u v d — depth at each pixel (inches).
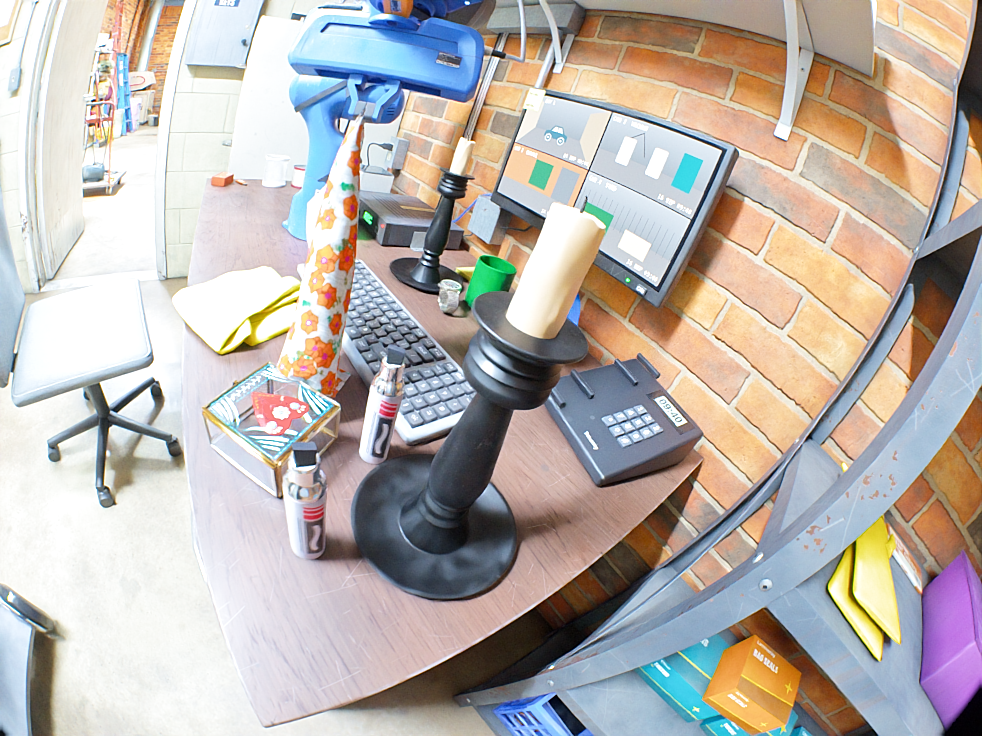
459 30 10.91
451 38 11.24
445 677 27.32
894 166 9.89
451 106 40.85
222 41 41.01
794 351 17.13
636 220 21.74
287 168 41.37
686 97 19.93
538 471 17.14
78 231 60.49
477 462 9.97
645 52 21.29
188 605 23.46
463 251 40.07
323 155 26.90
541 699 18.27
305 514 8.60
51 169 37.74
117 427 34.48
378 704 23.01
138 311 29.93
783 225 16.79
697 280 22.01
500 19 30.06
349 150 12.47
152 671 15.62
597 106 22.40
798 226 16.02
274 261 25.66
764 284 18.36
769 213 17.38
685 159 18.38
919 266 9.64
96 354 23.11
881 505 4.99
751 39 14.69
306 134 44.11
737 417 20.34
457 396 18.67
